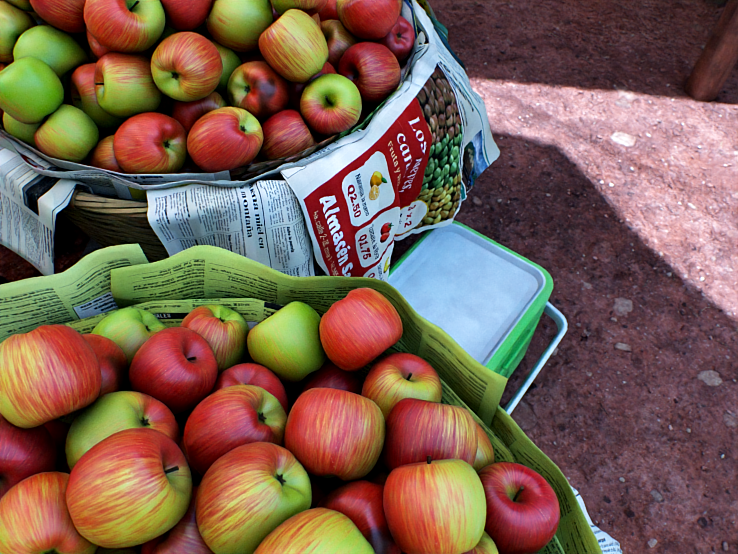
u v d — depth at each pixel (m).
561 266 1.416
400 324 0.584
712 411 1.204
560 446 1.156
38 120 0.729
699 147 1.671
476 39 1.962
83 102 0.777
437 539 0.394
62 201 0.749
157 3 0.721
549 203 1.533
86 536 0.405
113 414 0.475
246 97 0.768
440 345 0.600
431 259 1.100
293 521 0.390
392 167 0.830
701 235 1.482
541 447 1.154
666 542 1.057
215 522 0.408
